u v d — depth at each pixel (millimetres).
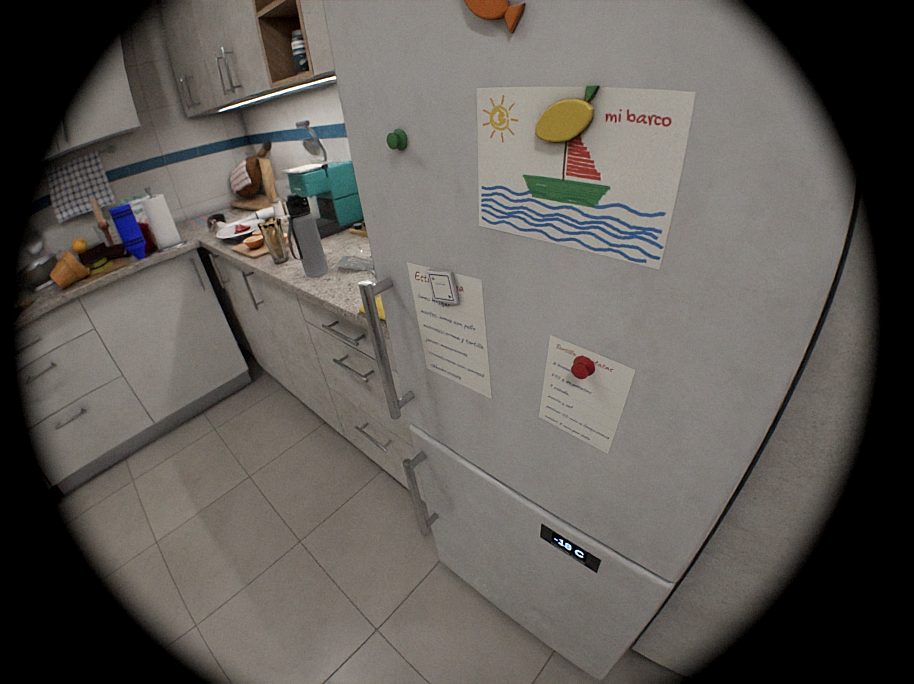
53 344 1352
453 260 518
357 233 1460
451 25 361
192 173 2075
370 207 591
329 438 1774
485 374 585
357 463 1635
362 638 1049
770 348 298
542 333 470
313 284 1104
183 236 1803
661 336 366
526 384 532
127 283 1537
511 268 456
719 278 305
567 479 566
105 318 1501
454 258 515
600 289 389
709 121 260
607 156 324
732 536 514
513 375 542
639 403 418
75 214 1638
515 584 887
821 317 346
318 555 1291
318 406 1668
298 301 1257
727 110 248
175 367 1794
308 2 938
